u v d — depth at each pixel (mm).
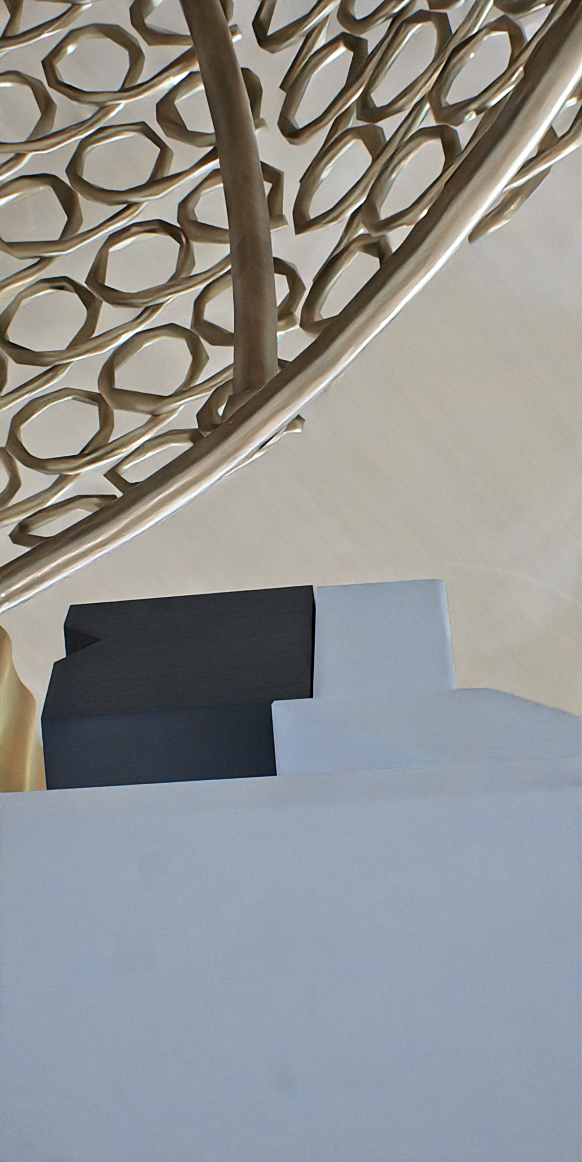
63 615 463
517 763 85
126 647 126
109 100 299
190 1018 70
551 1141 63
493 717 113
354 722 114
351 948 72
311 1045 68
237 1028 69
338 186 426
